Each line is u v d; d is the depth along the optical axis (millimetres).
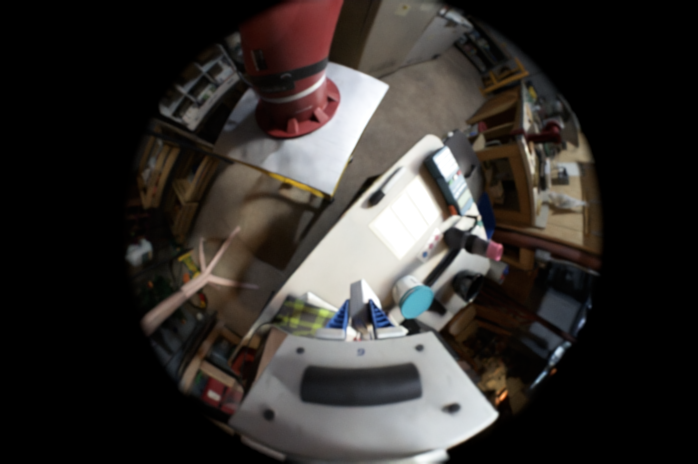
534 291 1224
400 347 74
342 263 333
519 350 1131
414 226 358
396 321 428
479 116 911
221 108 443
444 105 1032
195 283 439
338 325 112
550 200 356
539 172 349
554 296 735
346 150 261
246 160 210
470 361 1012
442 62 862
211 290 833
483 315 1106
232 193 780
